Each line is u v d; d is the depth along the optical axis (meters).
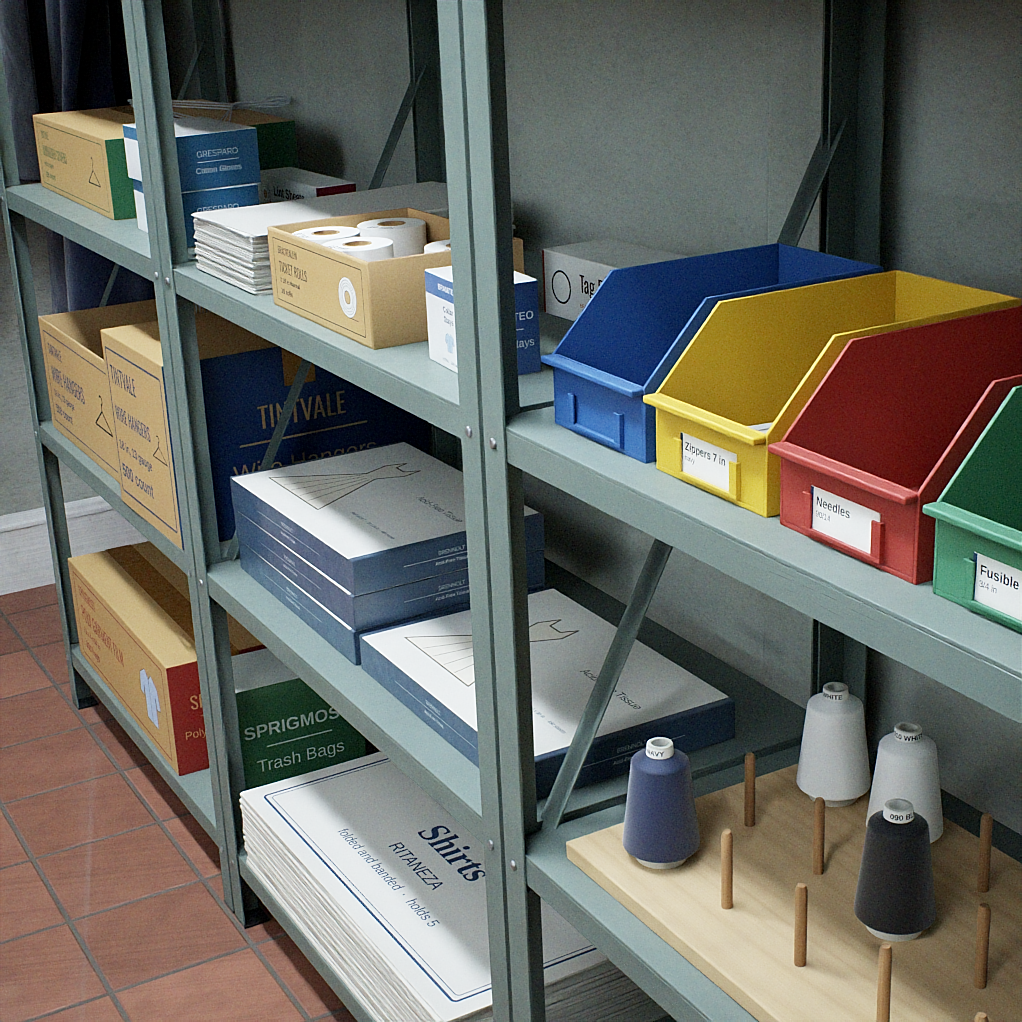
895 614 1.049
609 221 2.058
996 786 1.653
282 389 2.411
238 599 2.222
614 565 2.216
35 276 3.642
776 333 1.350
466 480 1.535
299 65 2.788
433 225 1.947
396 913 2.092
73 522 3.819
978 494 1.067
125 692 2.907
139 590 2.939
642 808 1.508
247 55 2.979
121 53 3.042
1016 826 1.640
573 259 1.782
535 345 1.607
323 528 2.068
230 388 2.370
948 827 1.575
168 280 2.185
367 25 2.535
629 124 1.978
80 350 2.744
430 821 2.299
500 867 1.642
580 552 2.289
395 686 1.916
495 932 1.685
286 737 2.574
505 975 1.685
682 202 1.917
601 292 1.443
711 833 1.583
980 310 1.264
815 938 1.418
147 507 2.507
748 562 1.176
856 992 1.346
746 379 1.348
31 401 3.030
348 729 2.619
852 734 1.591
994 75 1.470
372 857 2.218
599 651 1.912
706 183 1.870
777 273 1.531
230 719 2.429
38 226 3.616
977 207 1.520
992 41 1.465
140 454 2.482
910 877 1.383
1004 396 1.080
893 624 1.052
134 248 2.319
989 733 1.647
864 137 1.588
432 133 2.334
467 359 1.484
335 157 2.736
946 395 1.245
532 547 2.086
